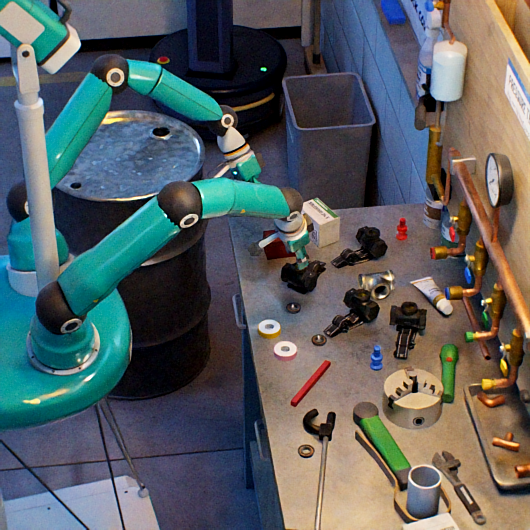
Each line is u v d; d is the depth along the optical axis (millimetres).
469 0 3011
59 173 3242
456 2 3122
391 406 3000
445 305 3277
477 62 2986
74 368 3067
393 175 4687
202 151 4161
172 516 4034
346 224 3589
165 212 2847
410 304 3234
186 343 4383
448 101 3266
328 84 5080
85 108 3230
